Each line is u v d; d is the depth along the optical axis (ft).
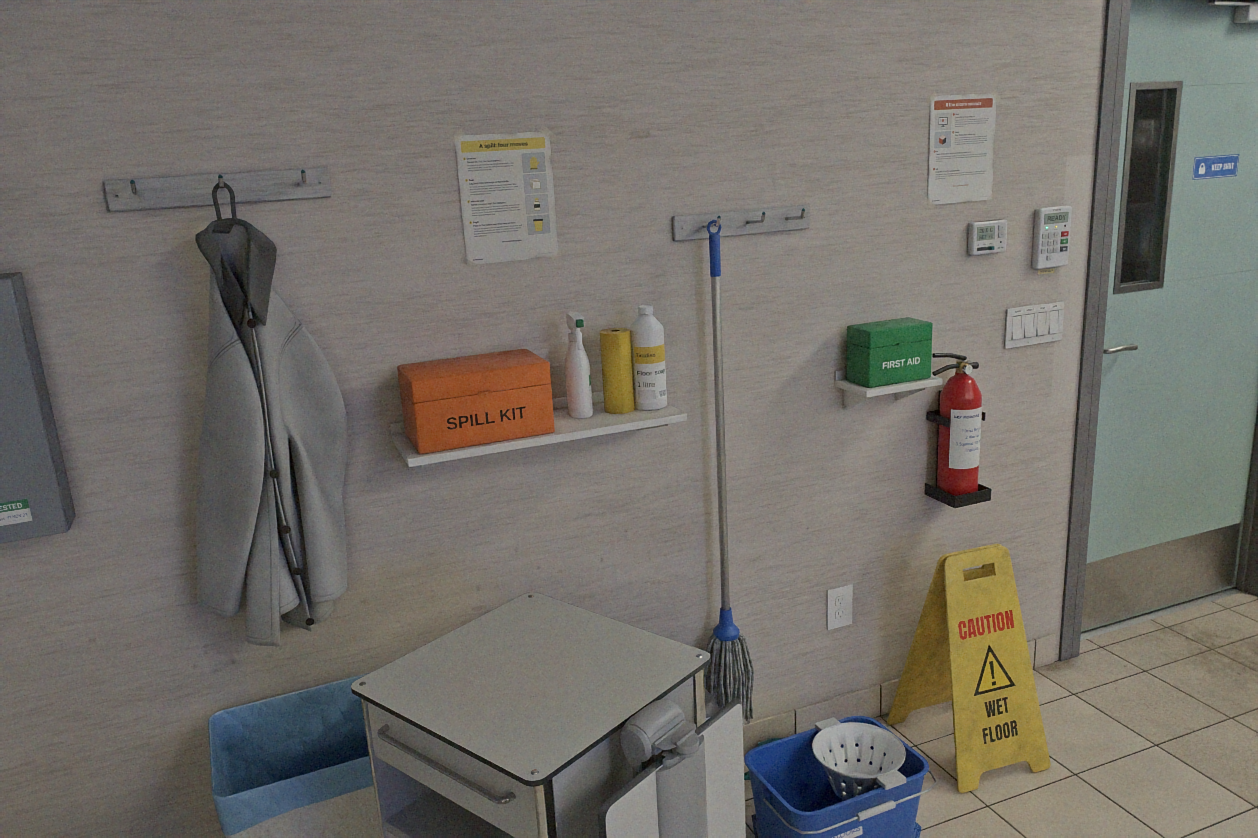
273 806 6.322
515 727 4.930
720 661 8.611
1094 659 10.651
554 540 8.031
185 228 6.470
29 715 6.816
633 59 7.338
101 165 6.206
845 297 8.542
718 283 7.762
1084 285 9.550
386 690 5.337
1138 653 10.720
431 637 7.821
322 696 7.438
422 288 7.147
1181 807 8.313
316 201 6.736
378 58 6.671
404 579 7.621
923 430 9.217
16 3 5.847
